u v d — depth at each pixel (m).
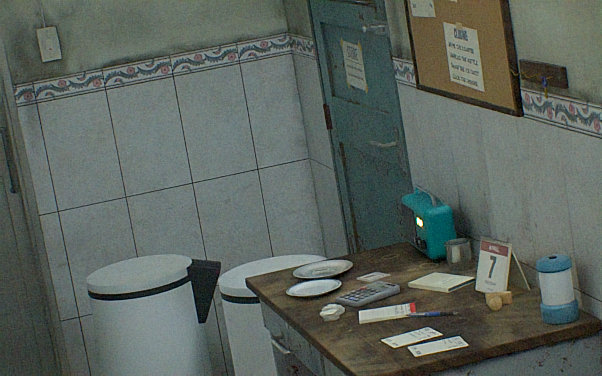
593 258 3.718
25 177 5.806
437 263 4.452
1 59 5.719
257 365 4.866
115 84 5.835
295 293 4.355
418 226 4.494
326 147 5.802
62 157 5.828
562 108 3.700
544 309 3.756
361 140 5.363
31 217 5.834
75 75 5.792
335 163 5.736
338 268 4.547
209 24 5.895
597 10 3.423
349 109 5.423
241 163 6.009
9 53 5.721
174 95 5.902
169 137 5.921
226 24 5.912
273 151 6.034
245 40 5.942
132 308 5.110
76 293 5.919
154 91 5.880
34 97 5.765
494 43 3.989
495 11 3.939
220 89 5.944
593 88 3.524
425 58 4.512
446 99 4.459
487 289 4.085
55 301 5.905
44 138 5.801
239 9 5.916
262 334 4.831
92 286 5.170
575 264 3.829
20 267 5.924
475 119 4.272
